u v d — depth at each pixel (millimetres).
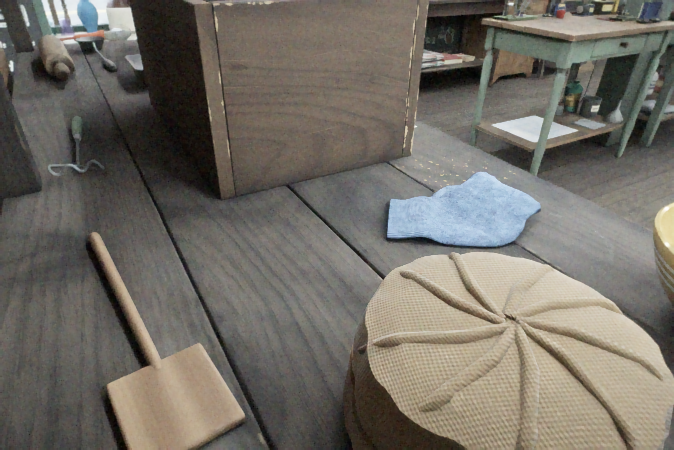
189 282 420
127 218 514
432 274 269
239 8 458
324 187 589
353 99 581
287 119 546
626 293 418
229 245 472
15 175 540
